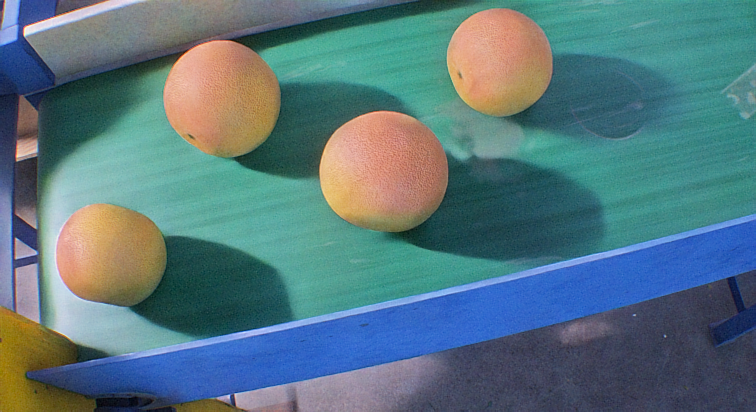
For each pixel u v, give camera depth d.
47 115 0.696
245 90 0.577
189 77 0.570
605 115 0.658
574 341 1.570
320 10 0.707
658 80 0.671
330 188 0.559
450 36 0.698
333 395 1.550
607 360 1.549
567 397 1.523
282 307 0.602
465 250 0.614
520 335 1.582
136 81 0.697
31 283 1.677
